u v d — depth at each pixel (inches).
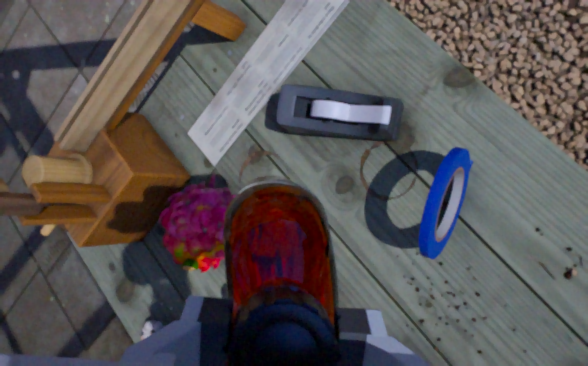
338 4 28.16
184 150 33.08
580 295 22.34
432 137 25.59
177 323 6.19
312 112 26.24
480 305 24.26
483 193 24.37
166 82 33.99
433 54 25.71
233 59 31.49
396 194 26.36
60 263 83.21
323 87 28.53
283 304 5.95
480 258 24.33
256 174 30.42
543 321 22.98
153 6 25.94
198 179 32.46
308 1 29.05
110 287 35.80
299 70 29.29
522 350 23.35
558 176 22.89
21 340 87.18
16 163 89.44
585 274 22.27
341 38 28.12
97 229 30.12
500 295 23.86
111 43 79.48
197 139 32.47
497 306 23.91
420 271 25.65
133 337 34.62
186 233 27.30
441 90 25.46
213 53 32.23
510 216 23.77
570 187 22.66
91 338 79.21
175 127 33.50
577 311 22.37
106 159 29.40
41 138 86.46
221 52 31.94
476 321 24.32
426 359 25.37
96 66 80.90
